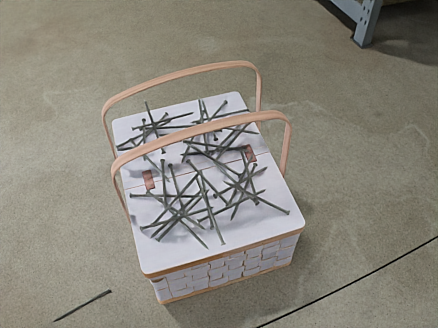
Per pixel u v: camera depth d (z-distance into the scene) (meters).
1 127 1.216
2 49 1.505
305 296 0.874
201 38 1.512
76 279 0.897
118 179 1.085
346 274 0.906
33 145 1.165
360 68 1.400
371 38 1.470
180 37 1.517
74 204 1.031
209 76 1.363
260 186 0.827
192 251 0.733
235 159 0.871
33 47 1.502
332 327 0.826
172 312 0.852
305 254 0.942
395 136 1.187
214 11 1.643
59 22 1.618
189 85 1.333
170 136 0.663
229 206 0.771
